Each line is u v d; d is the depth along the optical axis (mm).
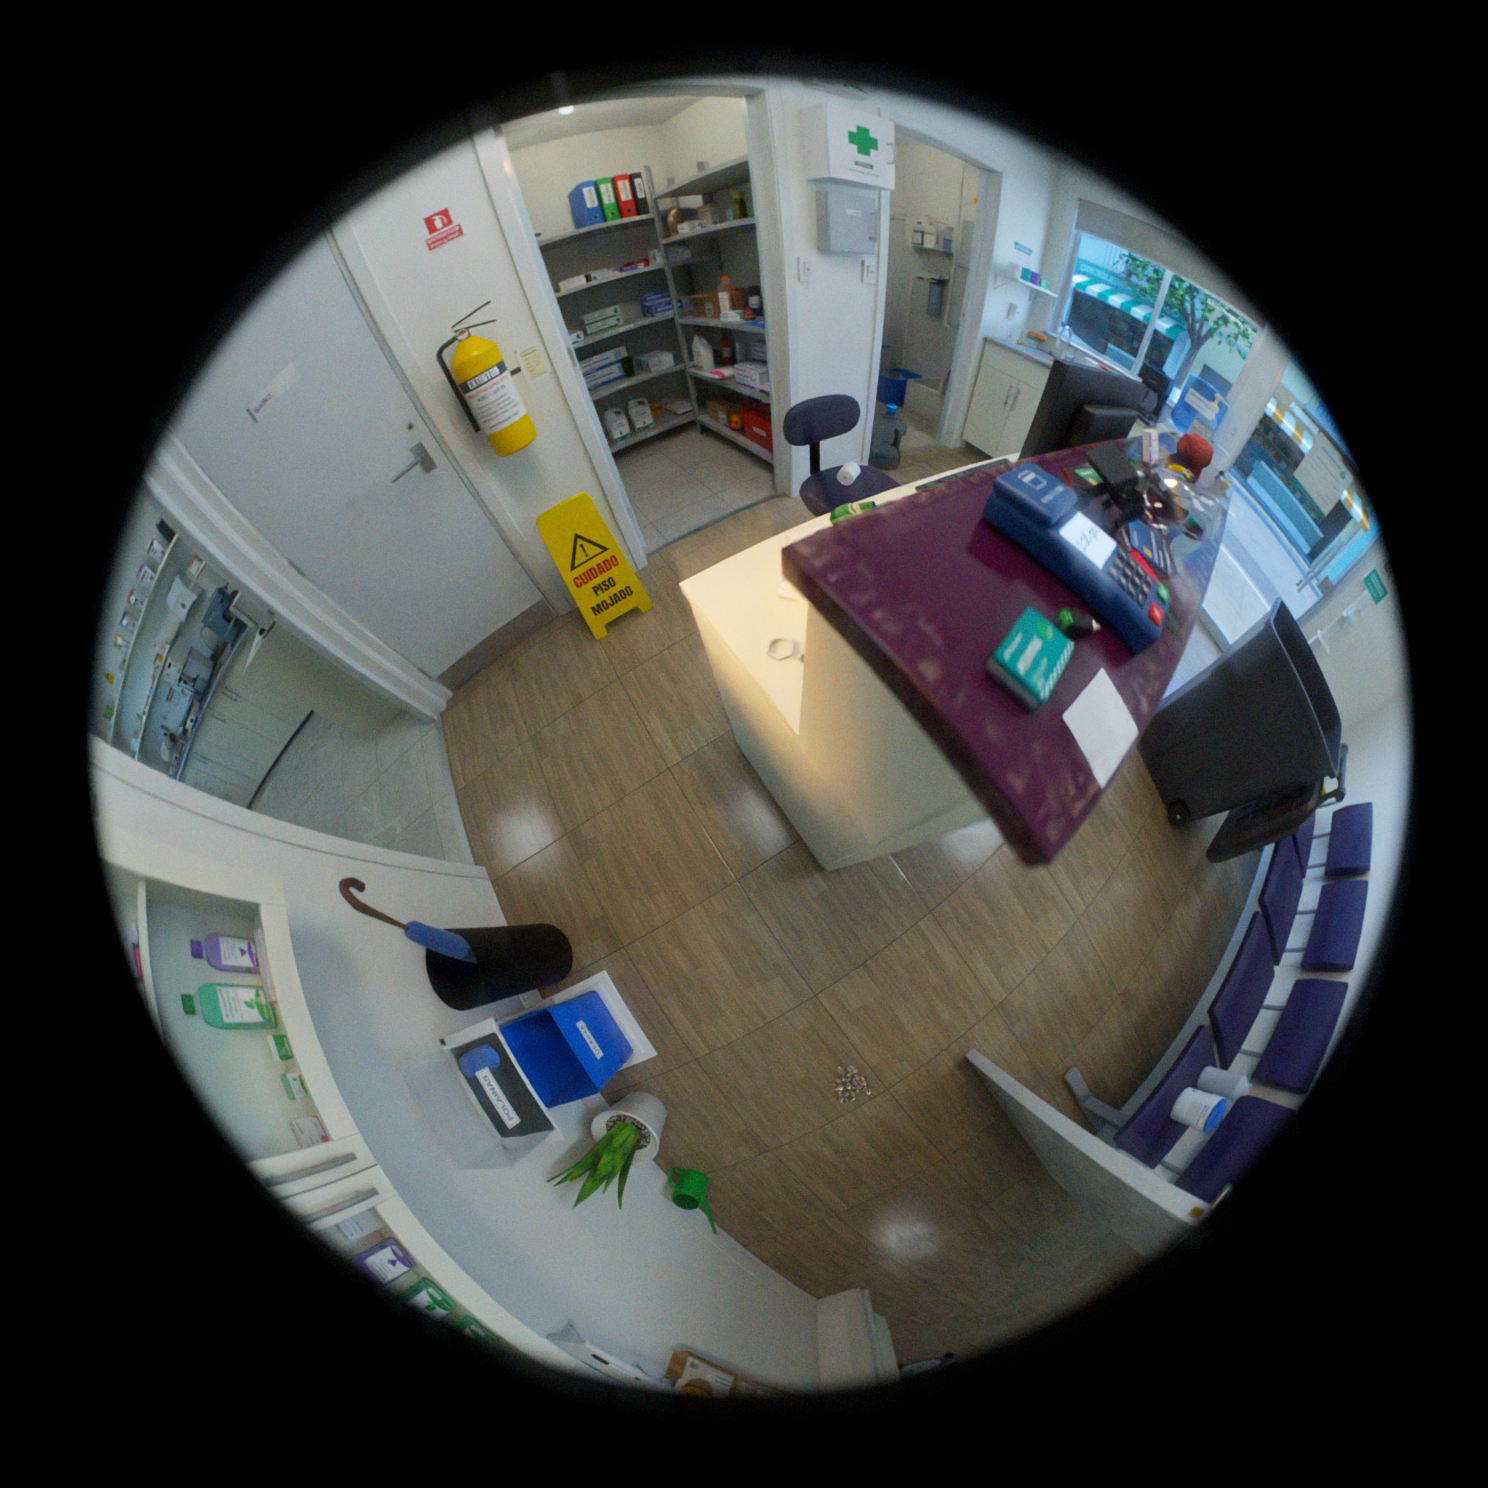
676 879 1199
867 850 539
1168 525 253
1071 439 352
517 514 1143
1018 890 1069
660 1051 982
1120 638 199
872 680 261
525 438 833
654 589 1659
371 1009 451
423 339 432
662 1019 1026
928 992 988
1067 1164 352
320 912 466
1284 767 442
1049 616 209
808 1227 634
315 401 324
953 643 206
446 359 534
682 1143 834
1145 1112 349
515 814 1322
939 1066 879
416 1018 557
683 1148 825
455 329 470
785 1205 695
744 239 913
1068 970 926
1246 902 771
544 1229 311
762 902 1152
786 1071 934
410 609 1114
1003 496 217
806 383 1262
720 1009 1031
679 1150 821
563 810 1314
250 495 328
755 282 1161
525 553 1288
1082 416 308
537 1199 387
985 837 1152
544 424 923
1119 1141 334
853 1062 925
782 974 1062
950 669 200
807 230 580
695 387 2239
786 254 666
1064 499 200
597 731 1418
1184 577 221
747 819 1254
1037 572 224
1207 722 780
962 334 1250
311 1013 295
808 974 1055
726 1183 754
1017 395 1362
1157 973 817
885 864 1160
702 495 1912
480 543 1133
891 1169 726
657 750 1369
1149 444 284
